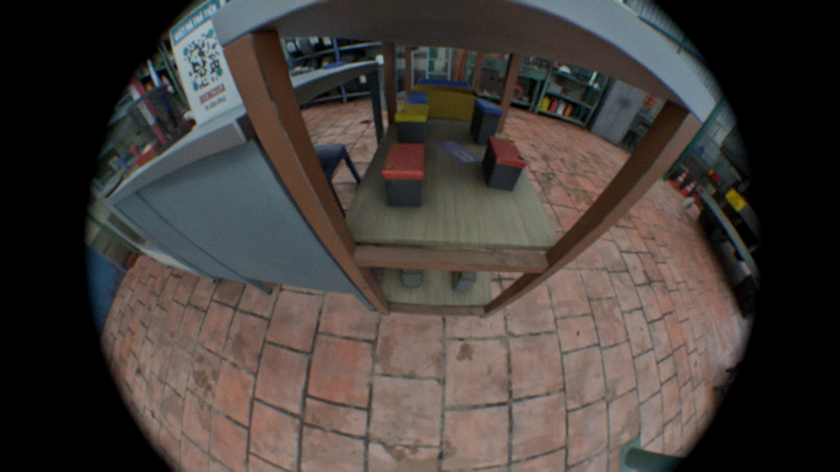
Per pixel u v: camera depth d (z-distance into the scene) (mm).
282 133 120
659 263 892
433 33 205
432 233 326
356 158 1408
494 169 359
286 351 610
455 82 841
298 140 140
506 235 328
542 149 1707
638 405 403
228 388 457
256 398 470
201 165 149
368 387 570
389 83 481
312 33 110
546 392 542
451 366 626
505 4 51
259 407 450
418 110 365
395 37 260
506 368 614
